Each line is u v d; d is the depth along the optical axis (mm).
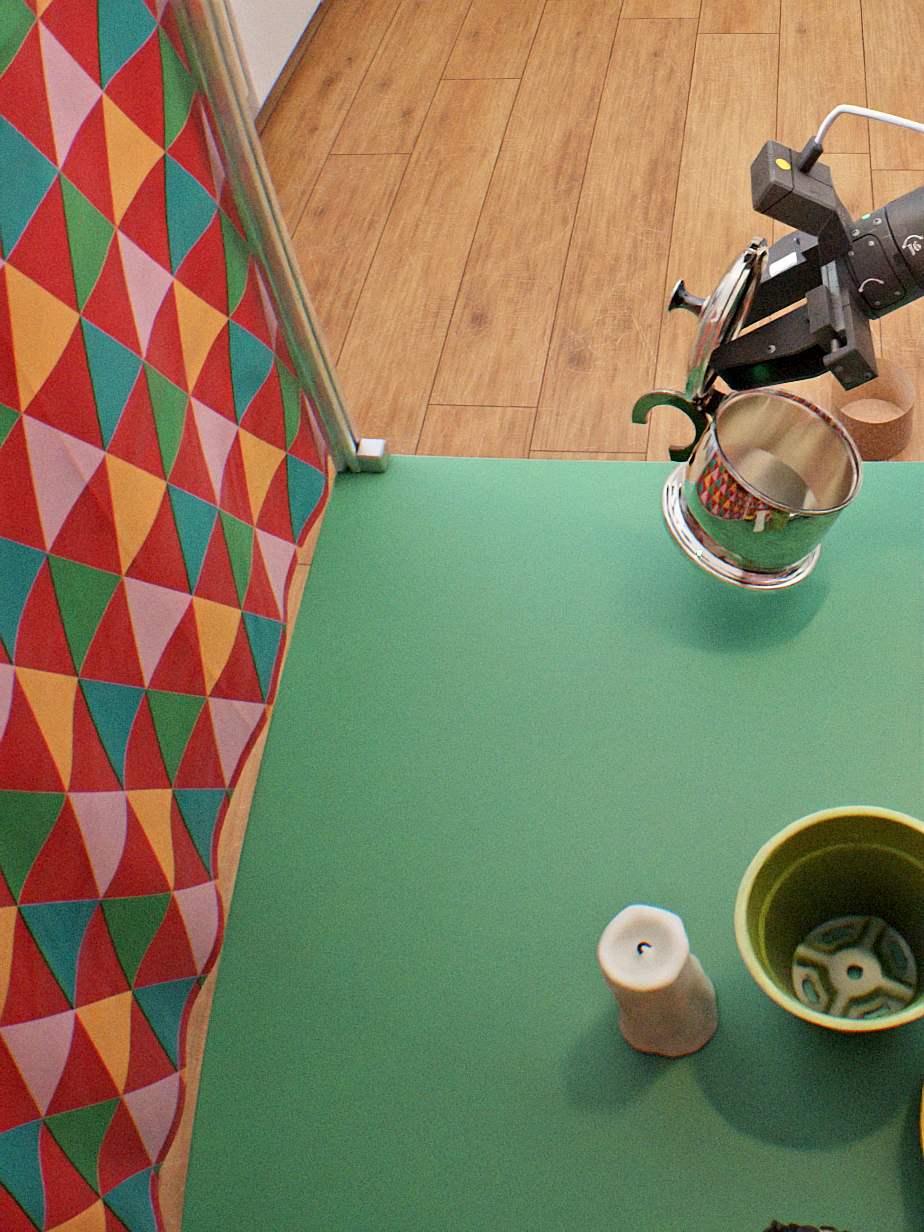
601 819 684
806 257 764
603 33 2910
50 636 497
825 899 623
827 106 2701
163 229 632
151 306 617
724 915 642
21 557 479
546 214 2421
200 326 677
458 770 702
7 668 446
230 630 675
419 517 846
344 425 843
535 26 2933
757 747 726
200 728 638
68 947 455
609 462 891
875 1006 600
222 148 680
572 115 2665
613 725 733
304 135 2605
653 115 2668
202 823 629
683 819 687
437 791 690
